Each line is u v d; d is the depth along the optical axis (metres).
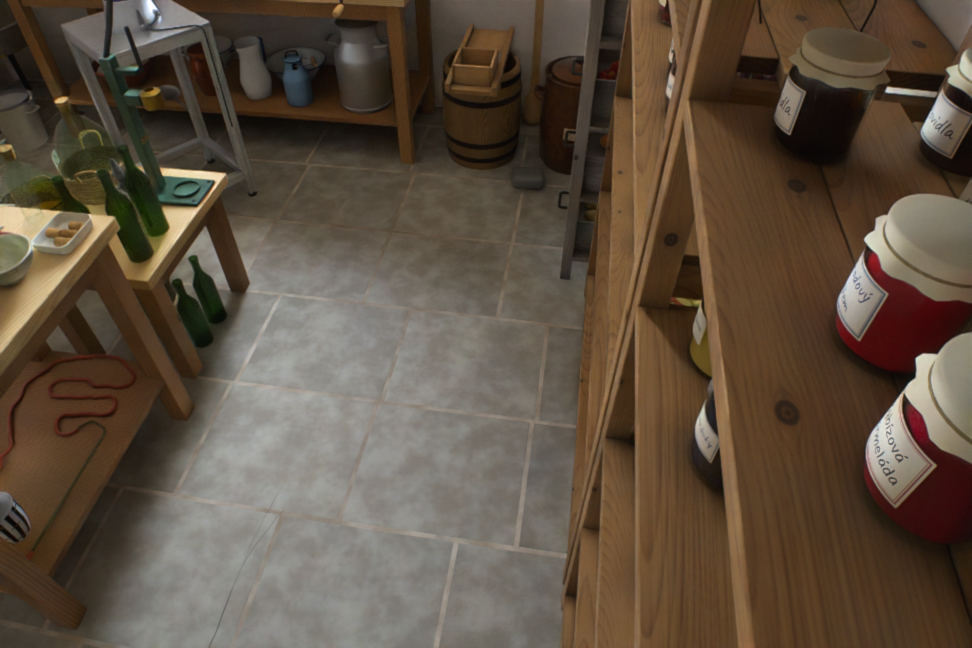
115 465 1.785
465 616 1.716
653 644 0.583
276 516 1.906
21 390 1.926
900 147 0.602
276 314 2.468
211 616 1.707
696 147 0.597
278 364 2.302
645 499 0.683
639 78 1.324
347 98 3.015
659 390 0.781
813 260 0.491
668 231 0.785
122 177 1.958
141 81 3.266
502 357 2.329
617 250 1.445
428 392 2.222
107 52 1.807
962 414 0.279
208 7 2.738
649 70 1.349
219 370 2.281
